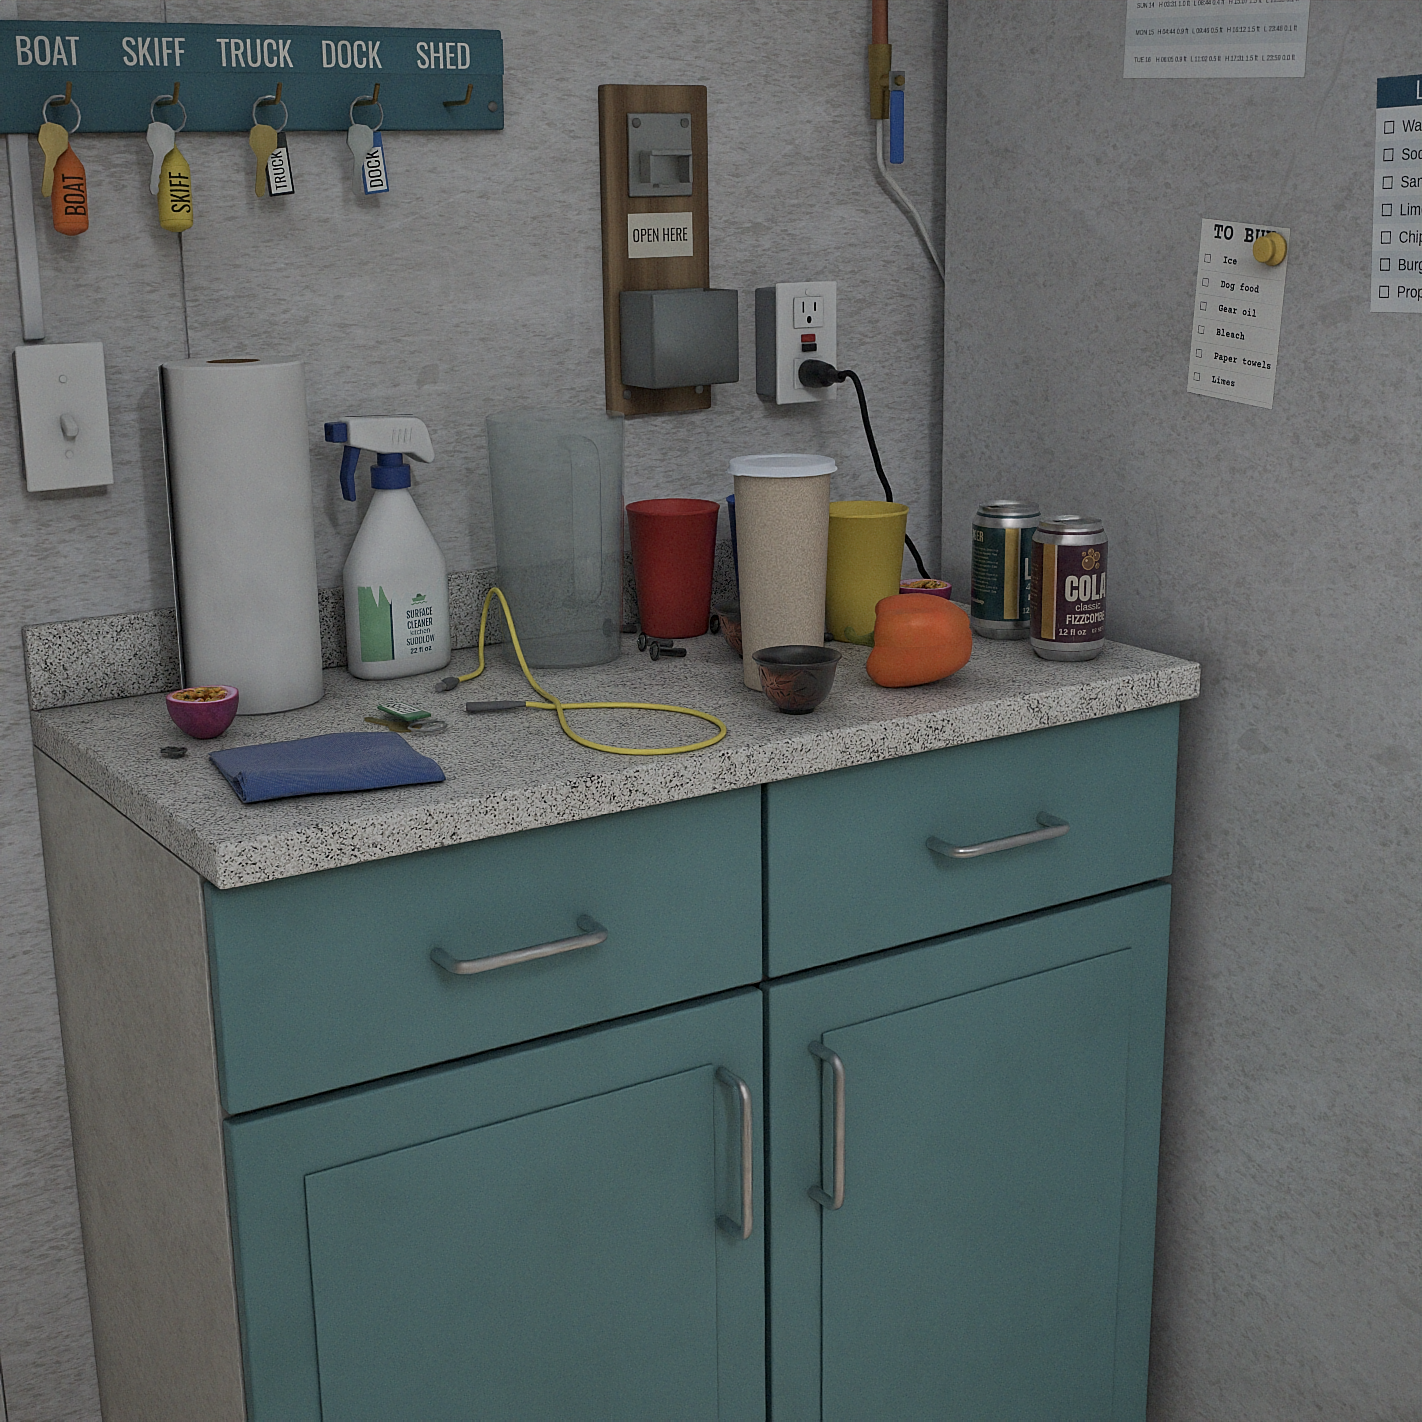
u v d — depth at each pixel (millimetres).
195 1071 1484
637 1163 1635
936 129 2116
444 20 1810
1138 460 1913
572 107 1893
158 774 1534
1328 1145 1838
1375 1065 1779
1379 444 1680
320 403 1821
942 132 2121
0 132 1616
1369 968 1769
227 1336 1517
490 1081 1549
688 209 1961
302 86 1737
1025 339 2017
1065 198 1942
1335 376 1707
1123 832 1857
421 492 1890
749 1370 1747
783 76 2006
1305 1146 1862
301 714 1700
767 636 1734
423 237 1841
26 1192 1822
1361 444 1695
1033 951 1826
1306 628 1773
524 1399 1622
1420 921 1716
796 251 2055
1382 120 1629
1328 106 1671
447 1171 1541
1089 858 1840
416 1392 1566
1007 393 2051
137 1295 1721
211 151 1724
